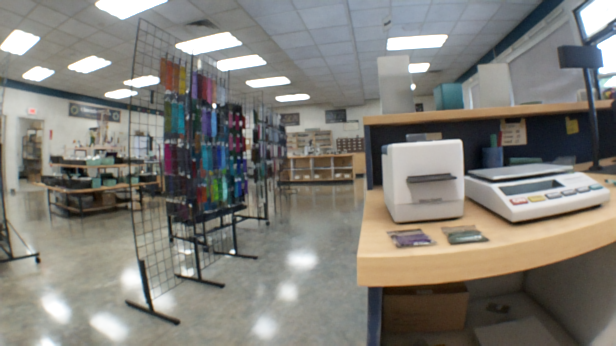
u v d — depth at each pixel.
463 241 0.263
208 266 2.157
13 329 0.560
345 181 8.373
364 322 1.302
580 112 0.671
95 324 0.999
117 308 1.242
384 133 0.837
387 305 0.632
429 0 3.378
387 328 0.623
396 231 0.340
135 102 8.876
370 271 0.266
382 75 0.817
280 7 3.197
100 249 2.195
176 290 1.647
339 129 10.980
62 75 4.977
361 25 4.234
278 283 1.877
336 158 8.847
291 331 1.253
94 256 1.984
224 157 2.493
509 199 0.299
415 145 0.376
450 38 4.685
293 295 1.684
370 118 0.744
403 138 0.822
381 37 4.727
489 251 0.238
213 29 4.052
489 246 0.239
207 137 3.162
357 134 10.794
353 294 1.654
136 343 0.956
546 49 3.156
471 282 0.718
